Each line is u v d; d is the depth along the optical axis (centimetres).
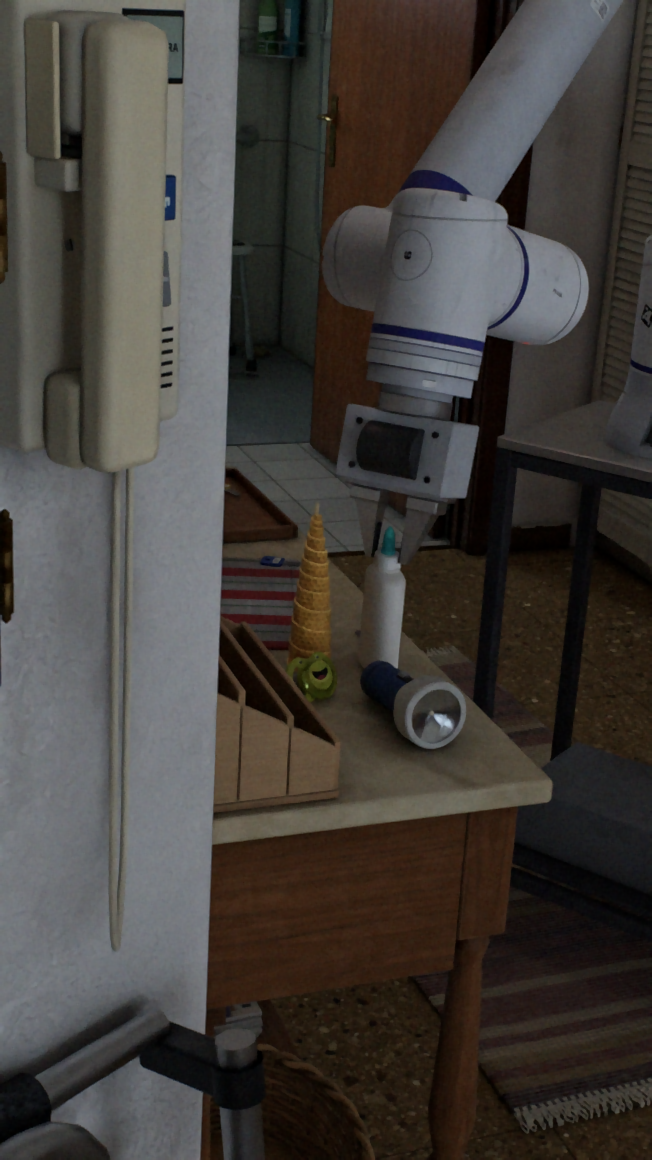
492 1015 231.7
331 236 157.0
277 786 121.3
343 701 140.5
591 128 392.8
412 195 136.6
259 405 559.1
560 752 266.4
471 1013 137.8
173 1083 106.8
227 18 85.0
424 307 136.3
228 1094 95.1
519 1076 219.0
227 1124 96.1
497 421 410.9
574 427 231.8
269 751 120.0
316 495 464.6
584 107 390.3
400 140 431.3
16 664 85.1
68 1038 96.8
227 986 127.4
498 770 129.7
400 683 135.4
